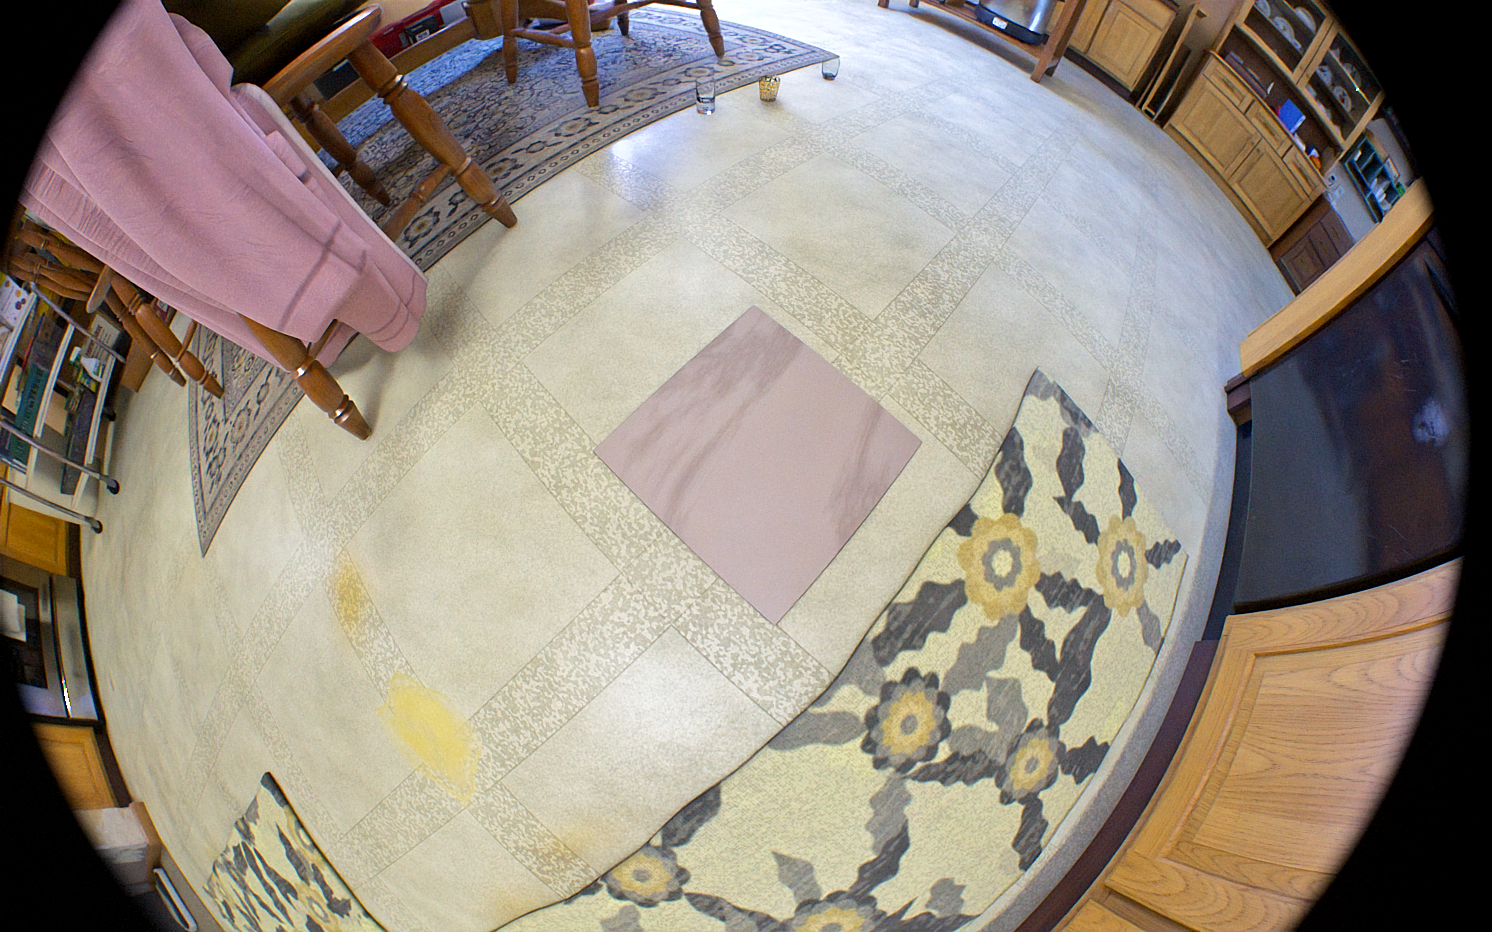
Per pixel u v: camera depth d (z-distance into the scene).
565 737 0.381
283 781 0.287
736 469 0.482
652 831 0.345
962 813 0.337
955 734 0.374
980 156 0.741
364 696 0.371
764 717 0.396
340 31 0.165
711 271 0.581
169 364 0.450
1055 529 0.455
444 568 0.438
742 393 0.513
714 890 0.310
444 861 0.298
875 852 0.325
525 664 0.407
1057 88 1.089
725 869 0.321
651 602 0.436
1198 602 0.410
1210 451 0.508
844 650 0.421
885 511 0.472
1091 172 0.803
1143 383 0.549
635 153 0.685
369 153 0.767
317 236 0.237
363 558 0.434
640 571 0.447
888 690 0.393
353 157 0.490
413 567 0.435
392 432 0.494
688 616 0.432
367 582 0.424
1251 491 0.355
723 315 0.555
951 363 0.540
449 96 0.847
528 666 0.406
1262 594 0.245
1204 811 0.134
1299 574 0.183
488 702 0.388
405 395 0.513
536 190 0.652
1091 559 0.440
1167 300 0.640
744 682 0.409
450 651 0.405
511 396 0.513
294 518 0.444
